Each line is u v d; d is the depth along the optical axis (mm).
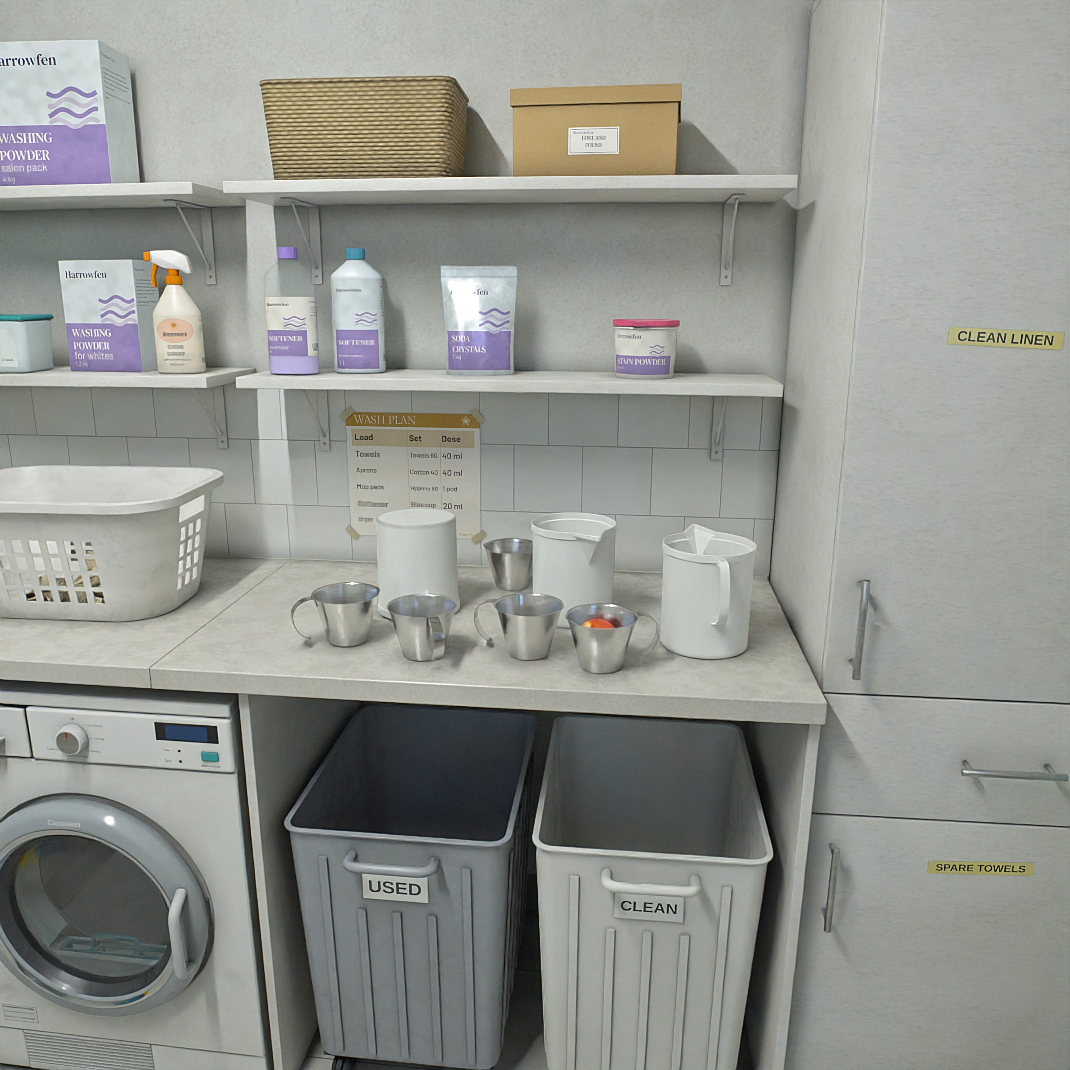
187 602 1763
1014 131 1174
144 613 1659
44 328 1847
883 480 1312
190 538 1729
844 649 1385
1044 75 1153
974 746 1402
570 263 1827
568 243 1817
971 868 1456
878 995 1539
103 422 2023
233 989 1629
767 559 1933
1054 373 1247
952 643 1363
